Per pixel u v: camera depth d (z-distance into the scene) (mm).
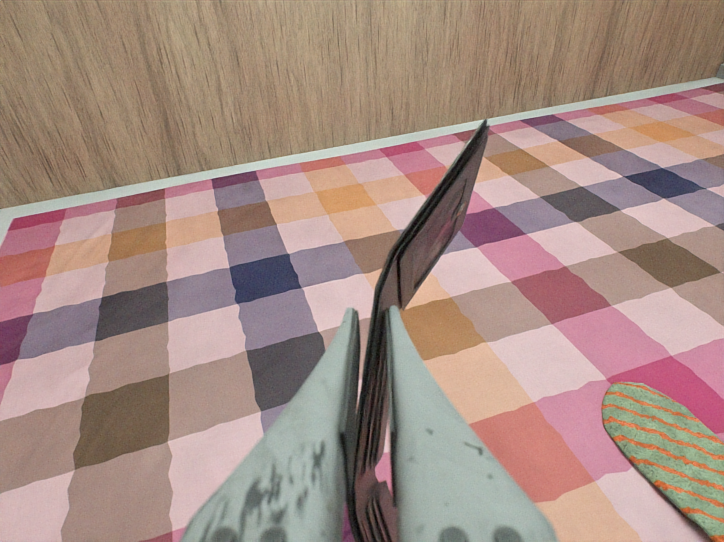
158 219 662
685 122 832
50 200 731
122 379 430
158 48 666
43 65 634
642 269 513
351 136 834
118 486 347
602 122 854
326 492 91
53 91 655
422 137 847
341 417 114
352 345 145
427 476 90
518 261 538
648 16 890
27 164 695
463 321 465
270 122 775
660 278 500
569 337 440
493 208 634
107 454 369
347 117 812
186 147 755
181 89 705
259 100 750
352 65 765
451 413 108
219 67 705
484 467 91
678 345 425
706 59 993
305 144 816
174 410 399
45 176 712
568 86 921
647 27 902
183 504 334
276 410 393
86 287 545
